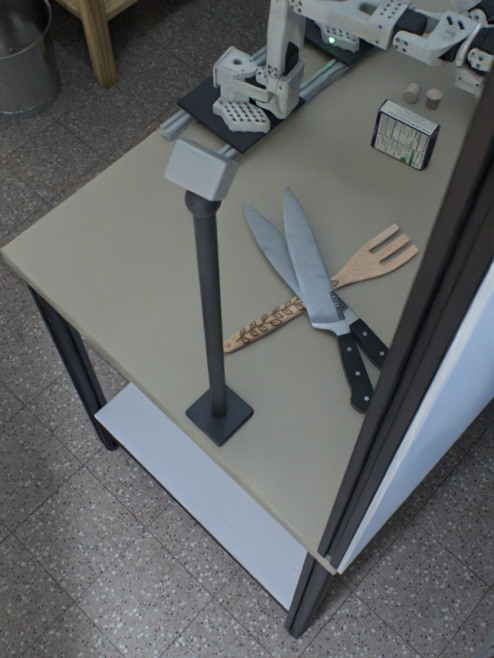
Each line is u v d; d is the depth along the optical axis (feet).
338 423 3.086
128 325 3.292
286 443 3.047
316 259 3.367
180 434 4.909
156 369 3.196
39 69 6.783
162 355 3.226
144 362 3.211
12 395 5.849
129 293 3.366
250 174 3.673
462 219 1.031
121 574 5.237
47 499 5.482
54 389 5.873
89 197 3.608
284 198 3.493
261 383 3.167
